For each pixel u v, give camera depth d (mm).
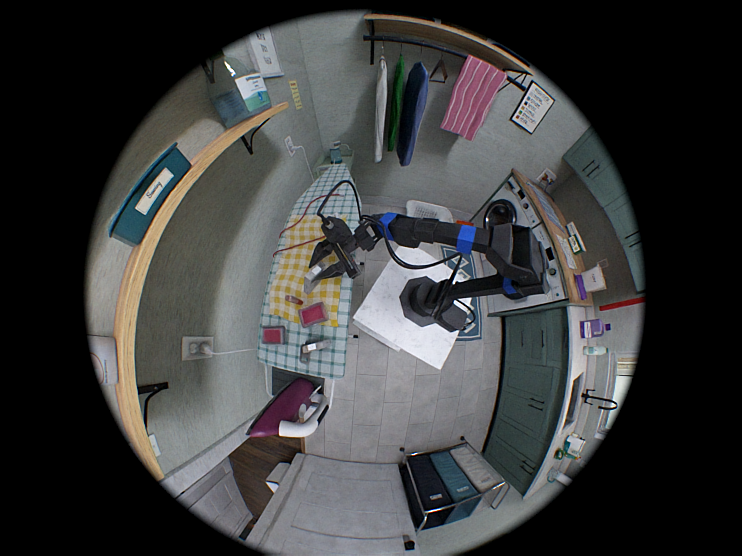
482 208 1384
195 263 259
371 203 1716
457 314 486
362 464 919
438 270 588
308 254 549
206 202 247
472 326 1331
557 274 522
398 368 1249
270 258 667
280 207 666
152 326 123
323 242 331
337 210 607
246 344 503
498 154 678
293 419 258
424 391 1180
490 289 227
